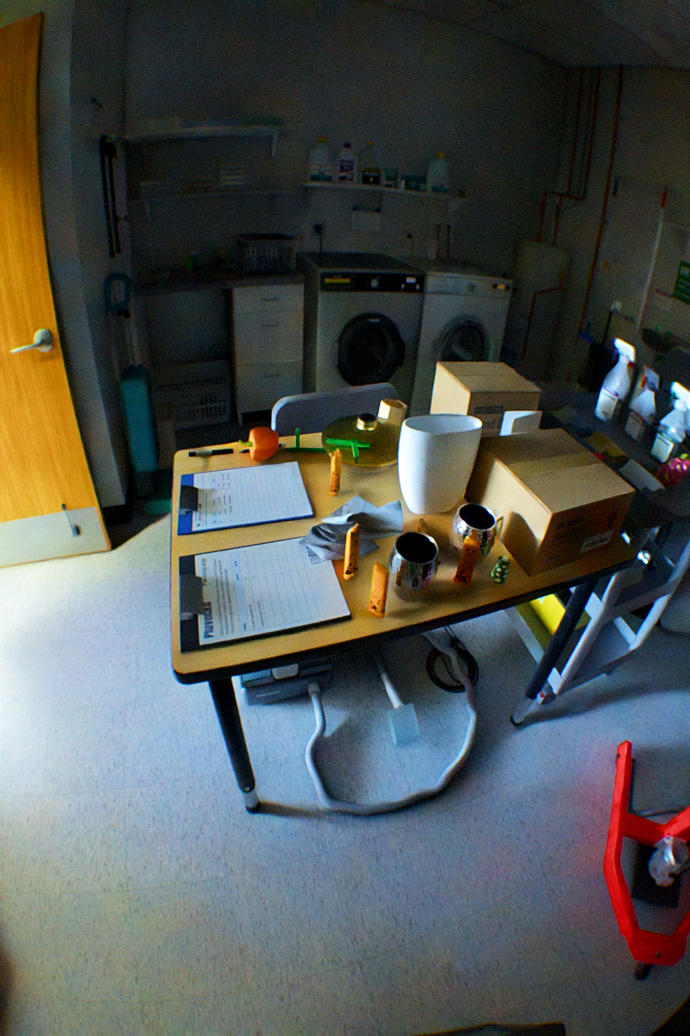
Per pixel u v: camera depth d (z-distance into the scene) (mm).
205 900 983
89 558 1938
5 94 849
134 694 1450
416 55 2359
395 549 795
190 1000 767
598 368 3200
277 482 1105
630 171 2403
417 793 1243
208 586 832
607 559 961
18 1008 582
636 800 1202
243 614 788
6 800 1062
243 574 863
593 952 853
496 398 1103
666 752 1325
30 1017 578
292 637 762
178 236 2677
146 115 2148
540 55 2464
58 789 1140
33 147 1011
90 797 1146
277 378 2841
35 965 712
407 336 2719
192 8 1804
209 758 1311
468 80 2533
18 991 626
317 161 2519
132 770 1241
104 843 1049
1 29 674
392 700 1452
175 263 2771
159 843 1084
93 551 1949
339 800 1221
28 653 1503
